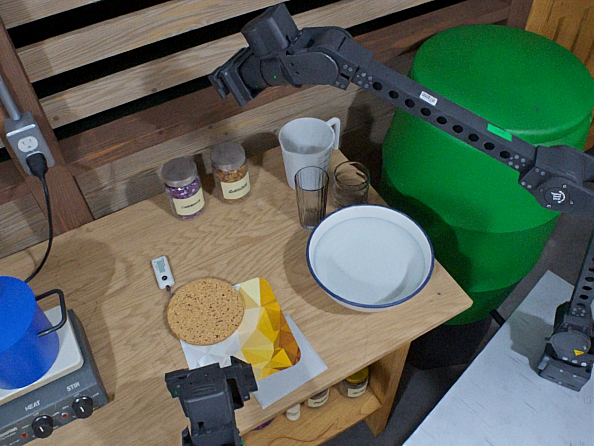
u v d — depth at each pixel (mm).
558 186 781
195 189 1192
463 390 1141
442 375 1894
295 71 816
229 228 1227
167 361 1027
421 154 1230
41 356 880
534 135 1083
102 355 1037
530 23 1569
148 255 1185
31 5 948
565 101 1128
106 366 1023
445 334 1755
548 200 807
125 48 1099
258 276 1145
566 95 1139
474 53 1226
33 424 900
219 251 1188
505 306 2061
